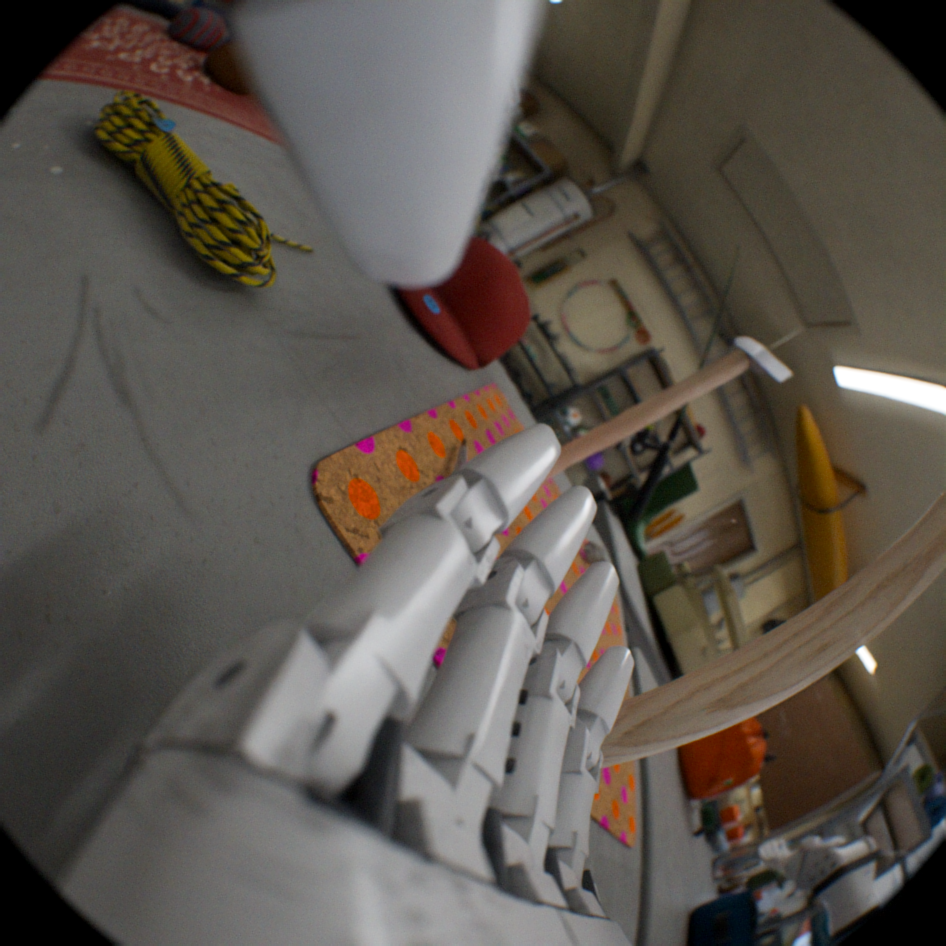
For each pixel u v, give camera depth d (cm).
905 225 53.4
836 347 170.8
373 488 15.6
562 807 5.2
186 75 11.3
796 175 107.7
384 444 18.0
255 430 11.3
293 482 12.0
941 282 48.3
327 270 21.5
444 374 32.2
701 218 252.9
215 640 7.0
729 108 110.7
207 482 8.8
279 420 12.6
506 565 7.3
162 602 6.2
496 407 42.0
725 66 79.7
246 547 9.2
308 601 10.2
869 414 160.0
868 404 157.3
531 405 399.3
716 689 9.0
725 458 379.4
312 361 16.0
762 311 254.2
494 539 6.6
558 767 5.2
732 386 354.8
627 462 404.4
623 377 379.1
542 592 7.5
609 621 42.1
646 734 9.6
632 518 111.7
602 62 167.3
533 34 188.7
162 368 8.5
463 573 5.2
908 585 6.0
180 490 7.9
